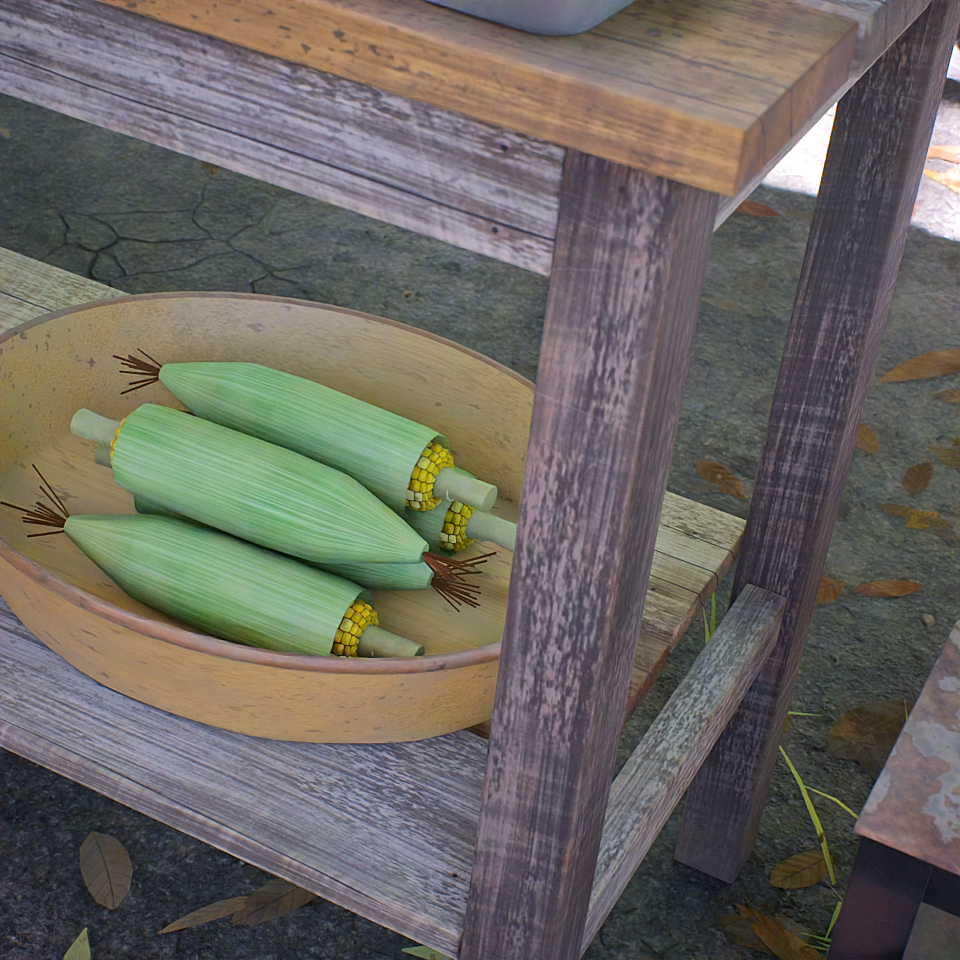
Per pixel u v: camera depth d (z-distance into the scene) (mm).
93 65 829
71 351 1318
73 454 1315
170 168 2333
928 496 1922
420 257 2216
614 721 916
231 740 1111
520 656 876
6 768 1488
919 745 868
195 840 1447
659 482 839
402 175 783
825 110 929
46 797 1468
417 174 780
